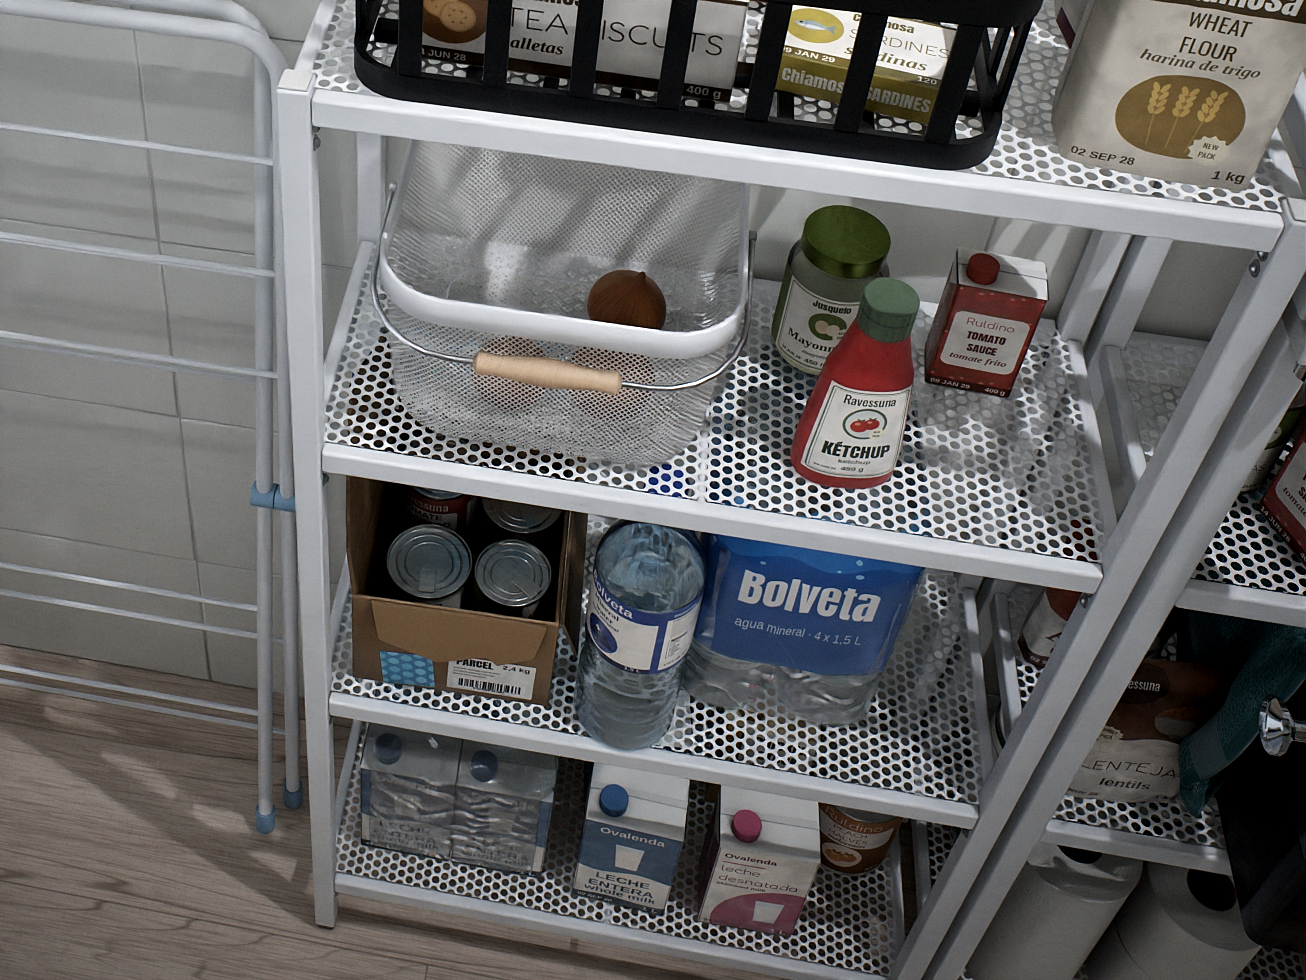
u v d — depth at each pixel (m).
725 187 1.202
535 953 1.653
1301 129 0.946
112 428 1.603
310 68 0.958
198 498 1.654
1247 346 0.926
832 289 1.182
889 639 1.273
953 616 1.508
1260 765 1.241
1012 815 1.318
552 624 1.291
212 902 1.686
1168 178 0.894
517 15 0.913
